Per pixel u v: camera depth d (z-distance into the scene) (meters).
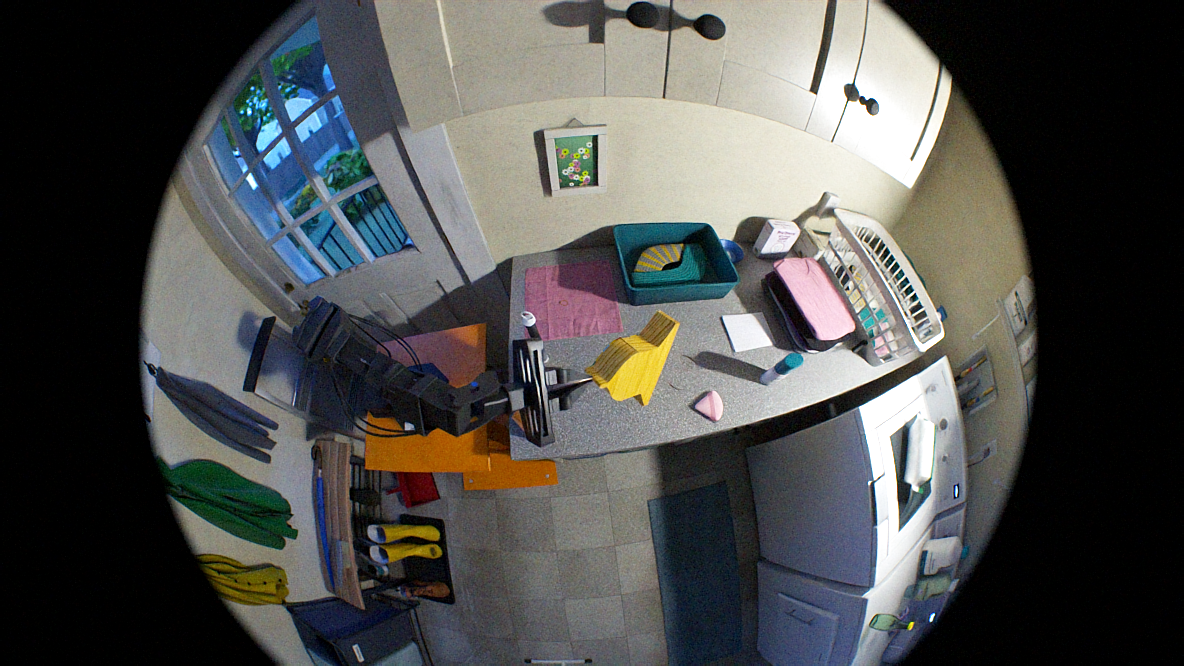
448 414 0.281
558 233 0.811
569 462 1.405
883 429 0.528
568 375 0.391
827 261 0.856
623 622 0.954
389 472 1.342
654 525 1.223
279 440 0.717
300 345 0.283
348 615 0.495
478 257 0.825
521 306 0.770
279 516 0.482
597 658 0.826
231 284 0.465
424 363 0.753
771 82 0.192
